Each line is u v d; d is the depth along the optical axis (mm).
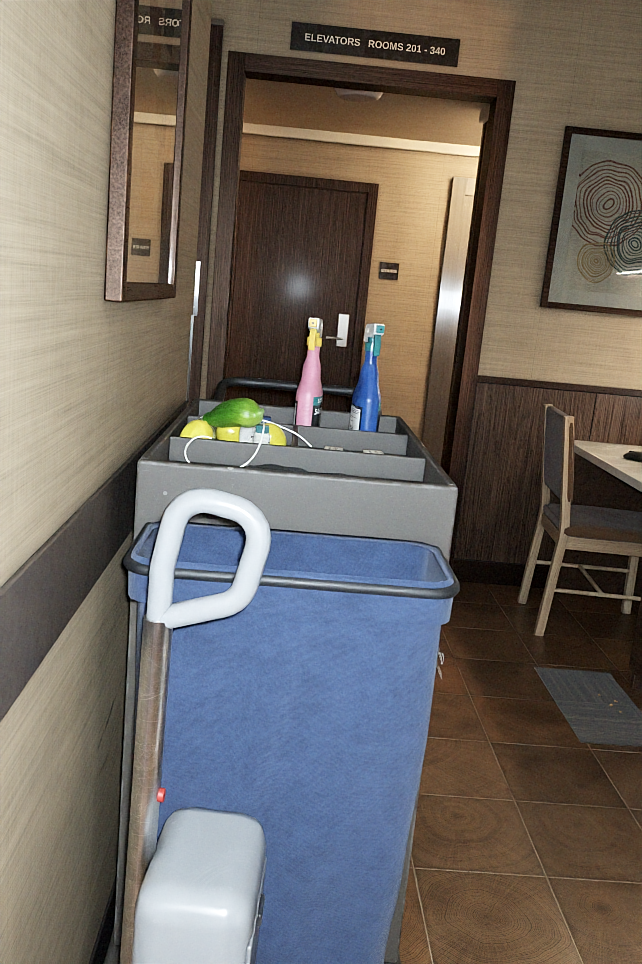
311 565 1372
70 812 1298
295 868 1285
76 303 1077
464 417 4095
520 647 3510
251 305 6511
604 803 2441
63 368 1041
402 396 6689
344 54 3749
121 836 1484
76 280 1067
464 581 4268
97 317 1198
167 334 1878
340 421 2110
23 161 830
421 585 1181
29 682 1009
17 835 1014
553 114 3827
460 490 4170
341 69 3761
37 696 1051
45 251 927
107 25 1113
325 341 6580
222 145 3816
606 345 4047
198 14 1934
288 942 1312
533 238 3937
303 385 1932
